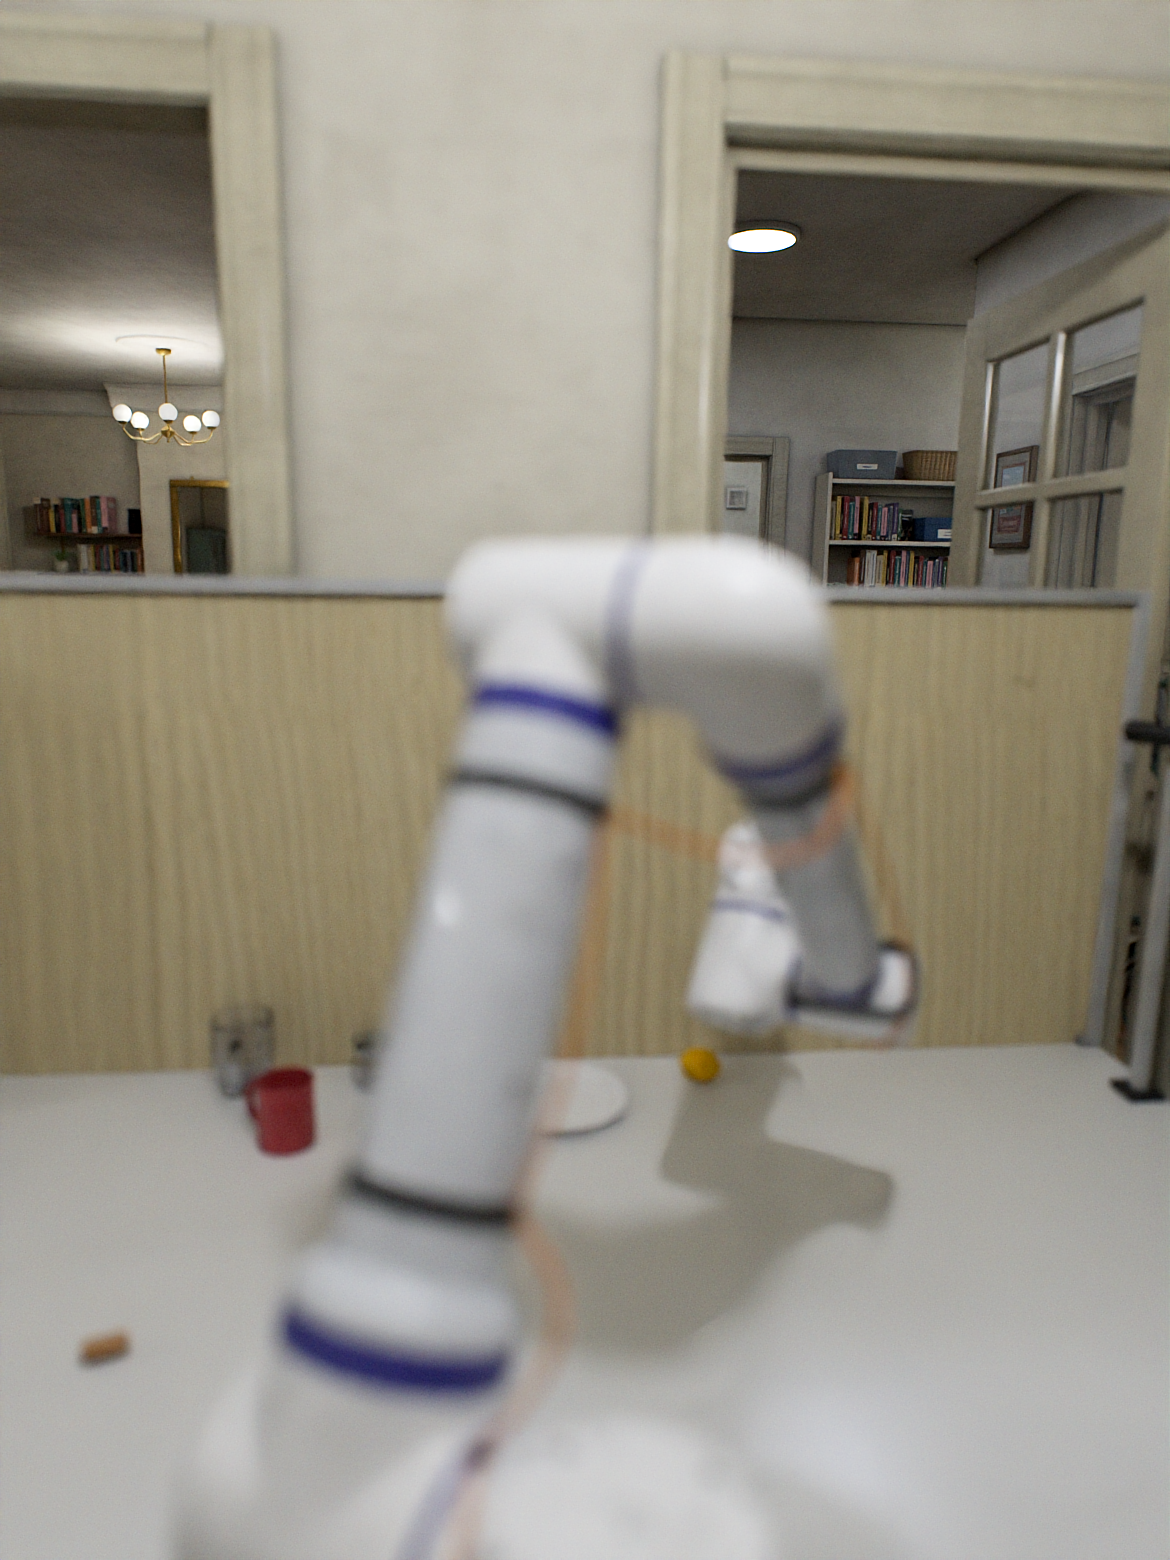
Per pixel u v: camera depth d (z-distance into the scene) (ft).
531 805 2.345
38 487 28.127
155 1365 3.554
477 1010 2.249
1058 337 7.276
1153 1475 3.177
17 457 27.939
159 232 14.386
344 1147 4.915
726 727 2.429
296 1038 5.666
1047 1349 3.692
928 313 18.116
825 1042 5.982
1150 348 6.261
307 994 5.625
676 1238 4.278
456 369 5.293
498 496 5.428
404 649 5.331
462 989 2.258
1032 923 5.969
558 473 5.434
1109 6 5.246
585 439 5.414
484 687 2.470
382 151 5.074
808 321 18.702
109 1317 3.778
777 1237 4.295
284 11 4.924
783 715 2.381
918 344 18.950
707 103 5.129
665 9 5.068
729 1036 5.916
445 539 5.445
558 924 2.354
